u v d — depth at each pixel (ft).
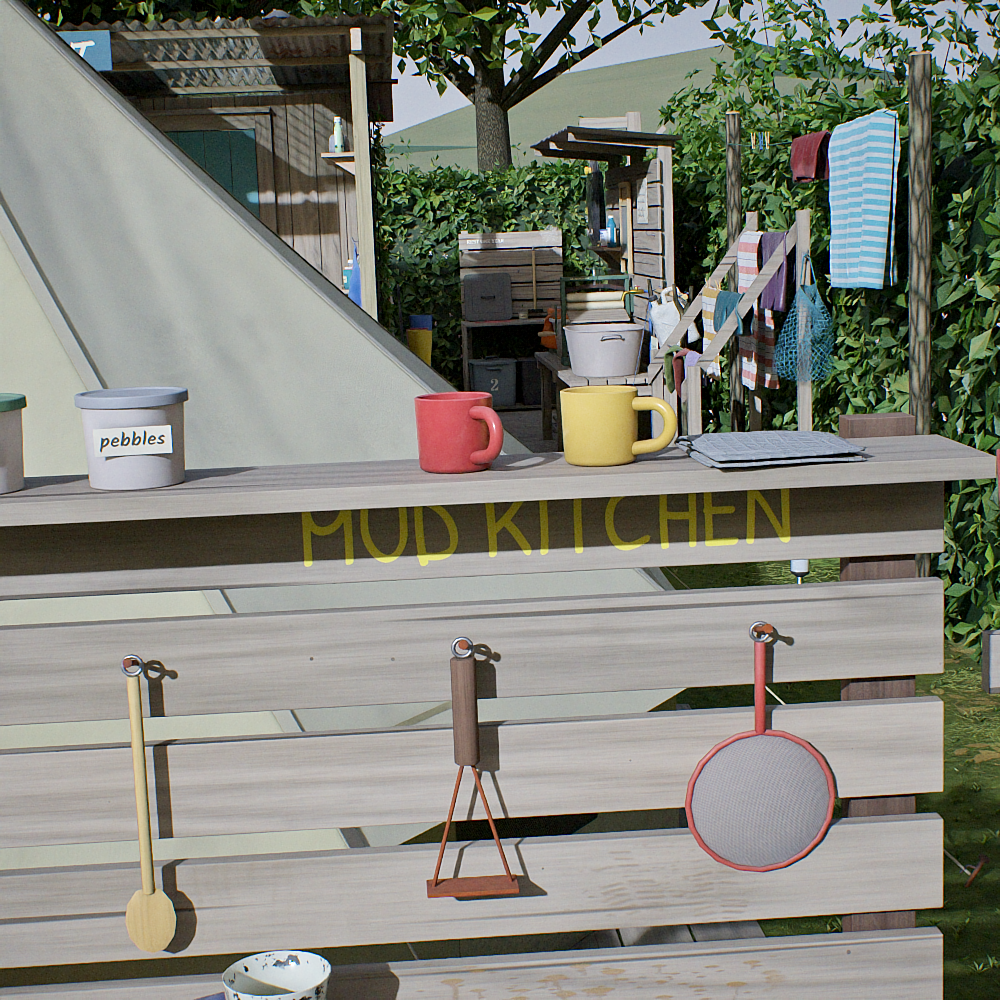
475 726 4.937
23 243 10.652
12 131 11.610
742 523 5.020
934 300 18.750
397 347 14.819
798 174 22.060
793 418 26.235
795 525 5.032
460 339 44.220
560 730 5.076
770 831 5.076
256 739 5.023
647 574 13.077
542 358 35.358
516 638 5.024
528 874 5.137
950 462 4.596
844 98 23.632
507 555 4.985
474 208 43.630
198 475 4.814
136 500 4.458
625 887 5.165
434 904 5.131
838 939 5.252
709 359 23.143
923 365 18.172
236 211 14.137
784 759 5.057
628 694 11.012
